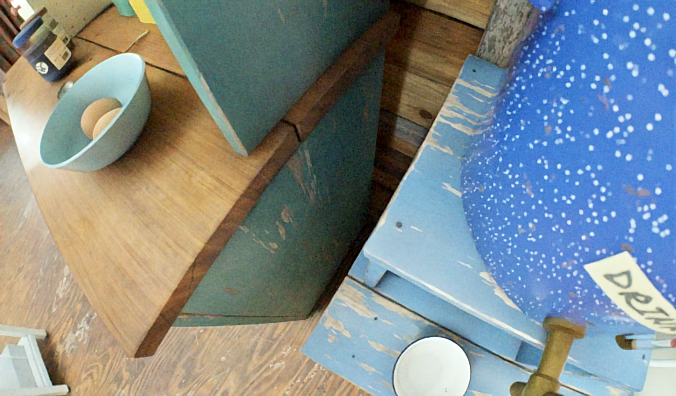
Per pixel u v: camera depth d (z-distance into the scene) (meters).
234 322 0.364
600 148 0.078
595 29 0.065
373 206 1.083
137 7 0.345
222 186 0.219
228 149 0.235
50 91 0.330
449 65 0.505
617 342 0.144
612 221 0.080
